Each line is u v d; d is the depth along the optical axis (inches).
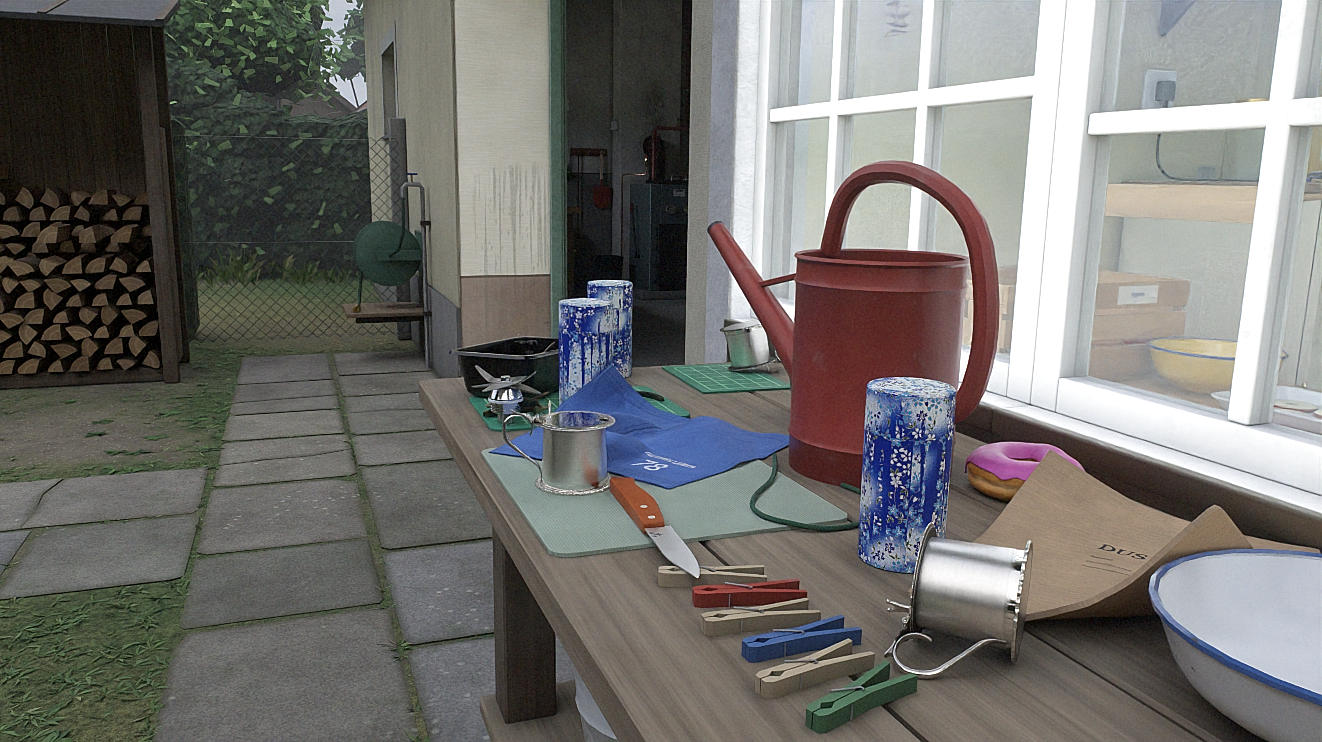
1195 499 33.48
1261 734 18.26
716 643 23.46
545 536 29.87
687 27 363.42
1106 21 39.46
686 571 26.59
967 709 20.69
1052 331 42.24
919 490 27.28
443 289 197.05
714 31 69.16
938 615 22.54
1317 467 31.51
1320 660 22.24
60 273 204.28
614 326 53.20
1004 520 31.22
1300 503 30.77
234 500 127.65
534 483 34.98
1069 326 41.77
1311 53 31.77
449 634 91.41
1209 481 33.00
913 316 33.99
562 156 181.71
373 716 77.53
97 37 203.33
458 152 175.38
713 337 72.33
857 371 34.57
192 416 170.97
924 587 22.59
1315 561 23.23
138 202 200.26
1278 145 32.39
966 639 22.81
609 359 44.57
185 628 92.12
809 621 24.34
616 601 25.69
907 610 23.20
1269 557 23.41
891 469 27.37
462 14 171.19
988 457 34.46
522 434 42.07
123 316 212.30
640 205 344.26
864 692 20.55
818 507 32.89
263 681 82.52
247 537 114.91
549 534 30.04
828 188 59.50
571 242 252.30
